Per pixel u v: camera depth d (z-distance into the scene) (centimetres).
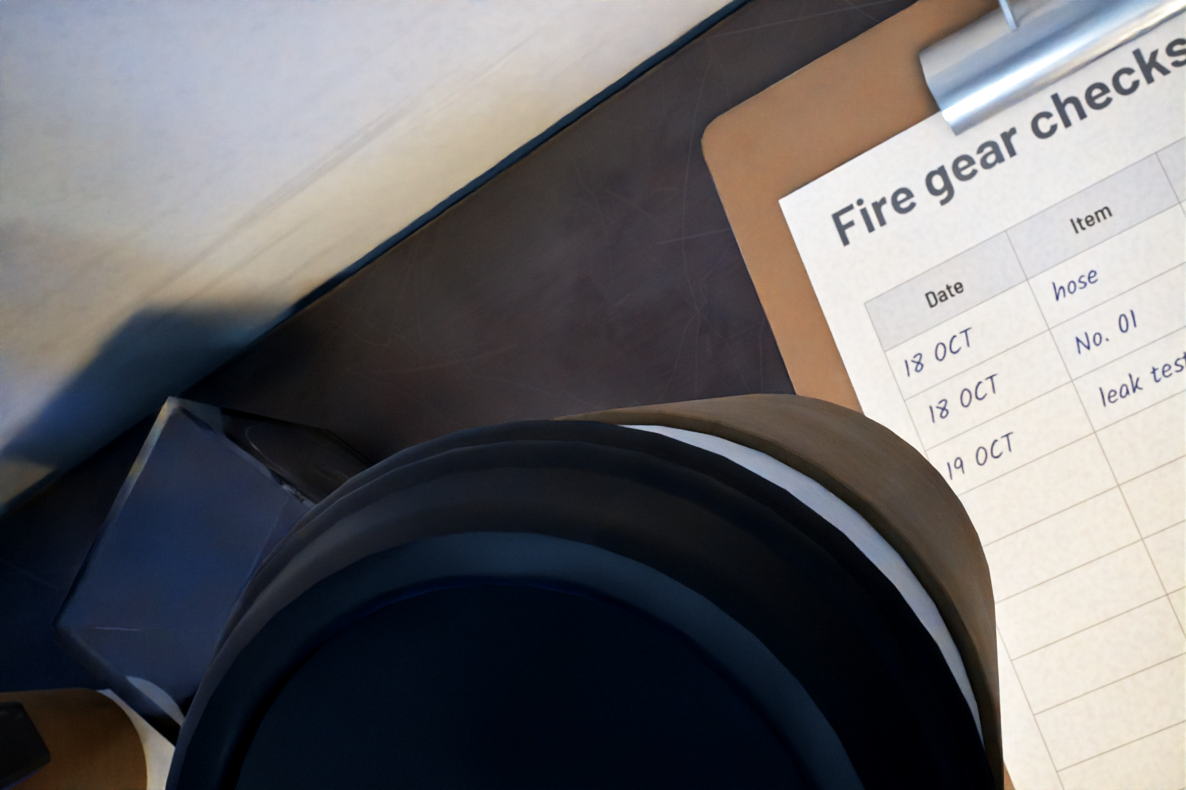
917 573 16.1
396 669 14.1
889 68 54.2
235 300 62.3
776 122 55.7
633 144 58.2
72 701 59.0
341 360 62.2
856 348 53.4
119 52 48.4
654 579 13.3
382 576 13.9
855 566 14.0
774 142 55.6
